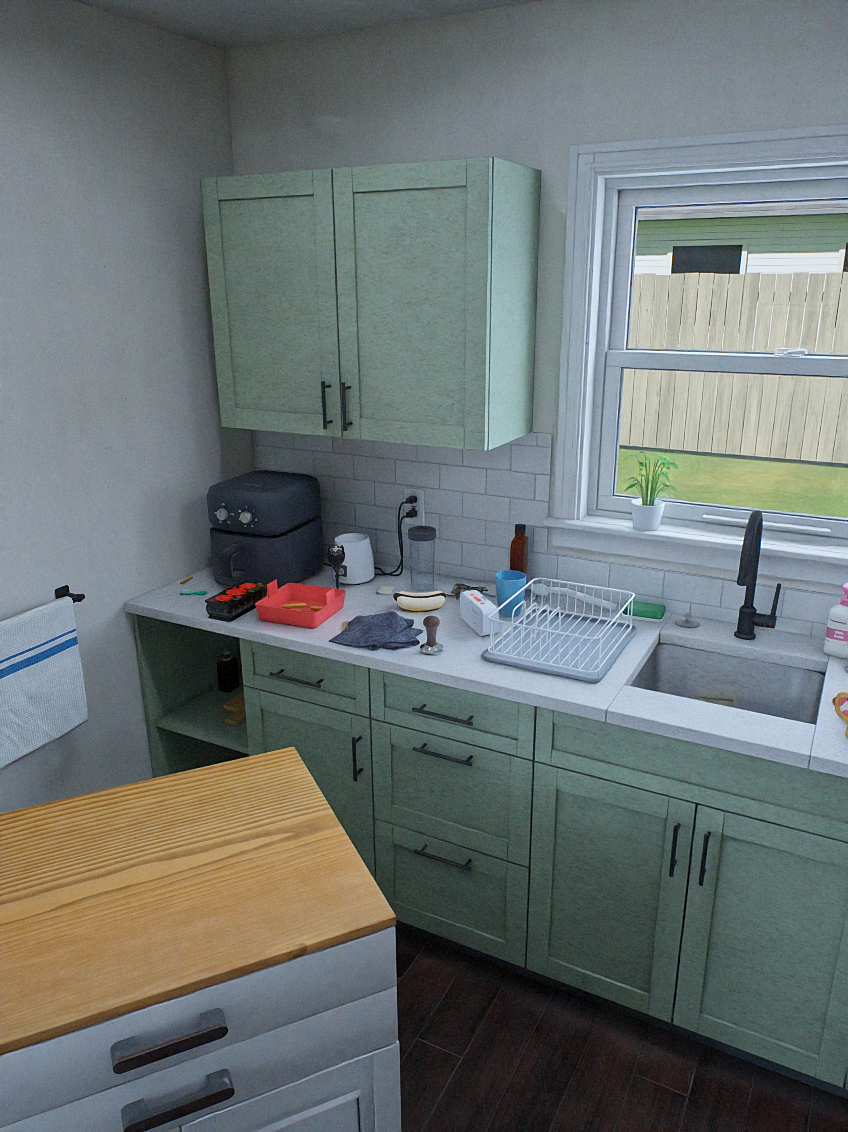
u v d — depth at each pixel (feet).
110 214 7.408
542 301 7.579
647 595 7.885
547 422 7.886
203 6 6.965
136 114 7.496
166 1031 4.299
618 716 6.055
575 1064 6.768
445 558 8.791
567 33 6.853
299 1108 4.846
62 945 4.523
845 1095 6.462
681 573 7.673
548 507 8.093
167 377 8.275
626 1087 6.573
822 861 5.749
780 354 7.089
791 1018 6.237
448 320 6.913
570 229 7.235
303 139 8.203
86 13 6.914
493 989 7.484
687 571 7.679
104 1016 4.126
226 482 8.427
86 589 7.779
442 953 7.886
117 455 7.869
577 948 6.972
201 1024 4.287
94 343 7.458
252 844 5.321
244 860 5.174
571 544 8.083
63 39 6.766
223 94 8.381
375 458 8.834
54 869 5.109
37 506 7.188
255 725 7.943
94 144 7.161
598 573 8.048
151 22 7.391
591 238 7.227
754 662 7.105
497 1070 6.721
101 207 7.315
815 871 5.819
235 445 9.303
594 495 8.107
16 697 6.989
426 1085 6.600
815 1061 6.219
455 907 7.470
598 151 6.955
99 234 7.338
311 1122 4.890
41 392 7.061
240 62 8.276
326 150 8.124
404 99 7.629
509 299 7.052
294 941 4.538
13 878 5.034
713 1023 6.536
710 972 6.445
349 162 8.051
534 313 7.584
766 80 6.318
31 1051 4.015
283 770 6.121
